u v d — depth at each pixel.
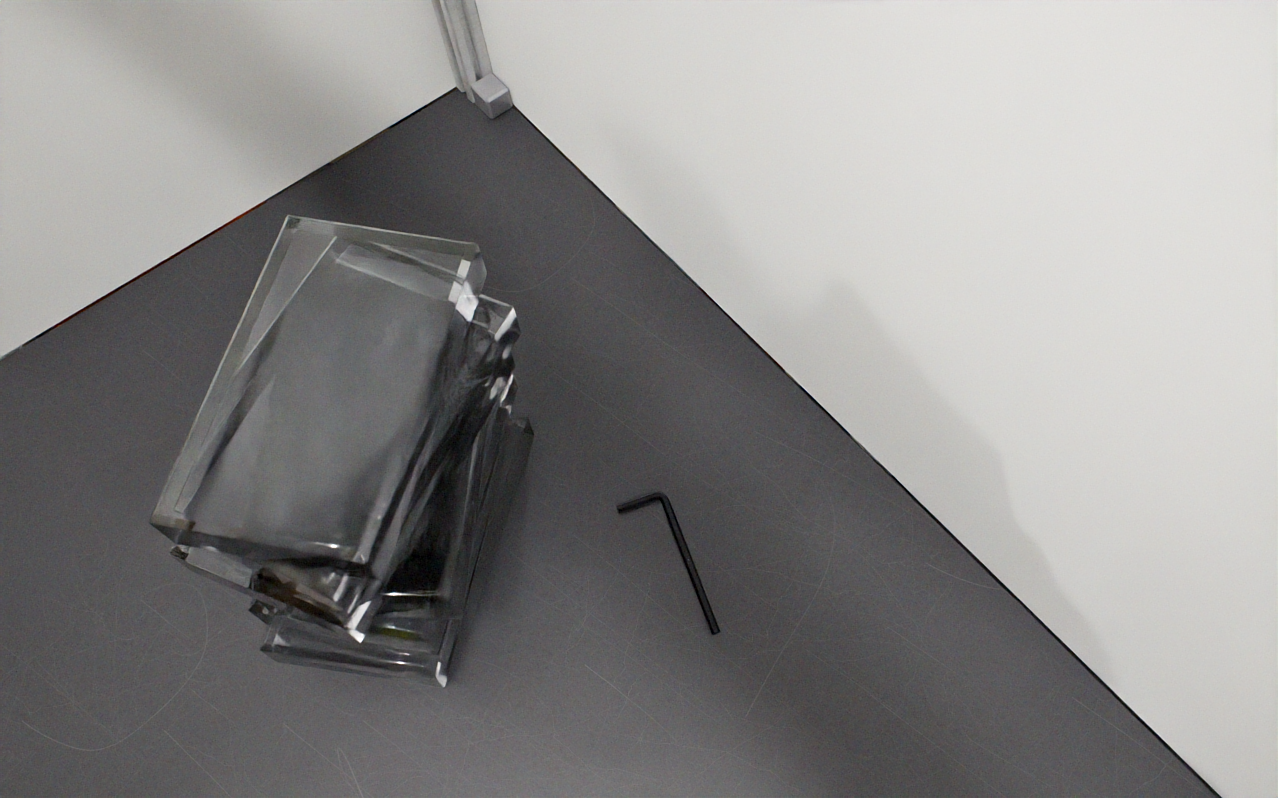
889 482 0.588
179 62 0.575
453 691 0.540
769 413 0.608
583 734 0.530
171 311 0.645
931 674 0.541
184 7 0.555
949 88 0.359
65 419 0.613
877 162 0.419
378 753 0.527
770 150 0.480
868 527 0.577
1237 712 0.454
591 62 0.574
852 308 0.509
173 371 0.626
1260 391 0.330
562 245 0.662
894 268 0.457
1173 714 0.500
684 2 0.461
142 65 0.562
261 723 0.535
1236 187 0.291
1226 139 0.285
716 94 0.488
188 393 0.619
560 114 0.656
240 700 0.540
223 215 0.667
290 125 0.652
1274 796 0.472
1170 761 0.520
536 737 0.530
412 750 0.528
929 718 0.531
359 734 0.532
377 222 0.672
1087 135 0.323
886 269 0.462
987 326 0.427
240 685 0.543
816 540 0.574
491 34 0.667
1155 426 0.382
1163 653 0.473
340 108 0.669
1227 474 0.366
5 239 0.580
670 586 0.563
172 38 0.563
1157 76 0.290
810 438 0.601
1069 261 0.364
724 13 0.441
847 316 0.518
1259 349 0.320
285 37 0.607
